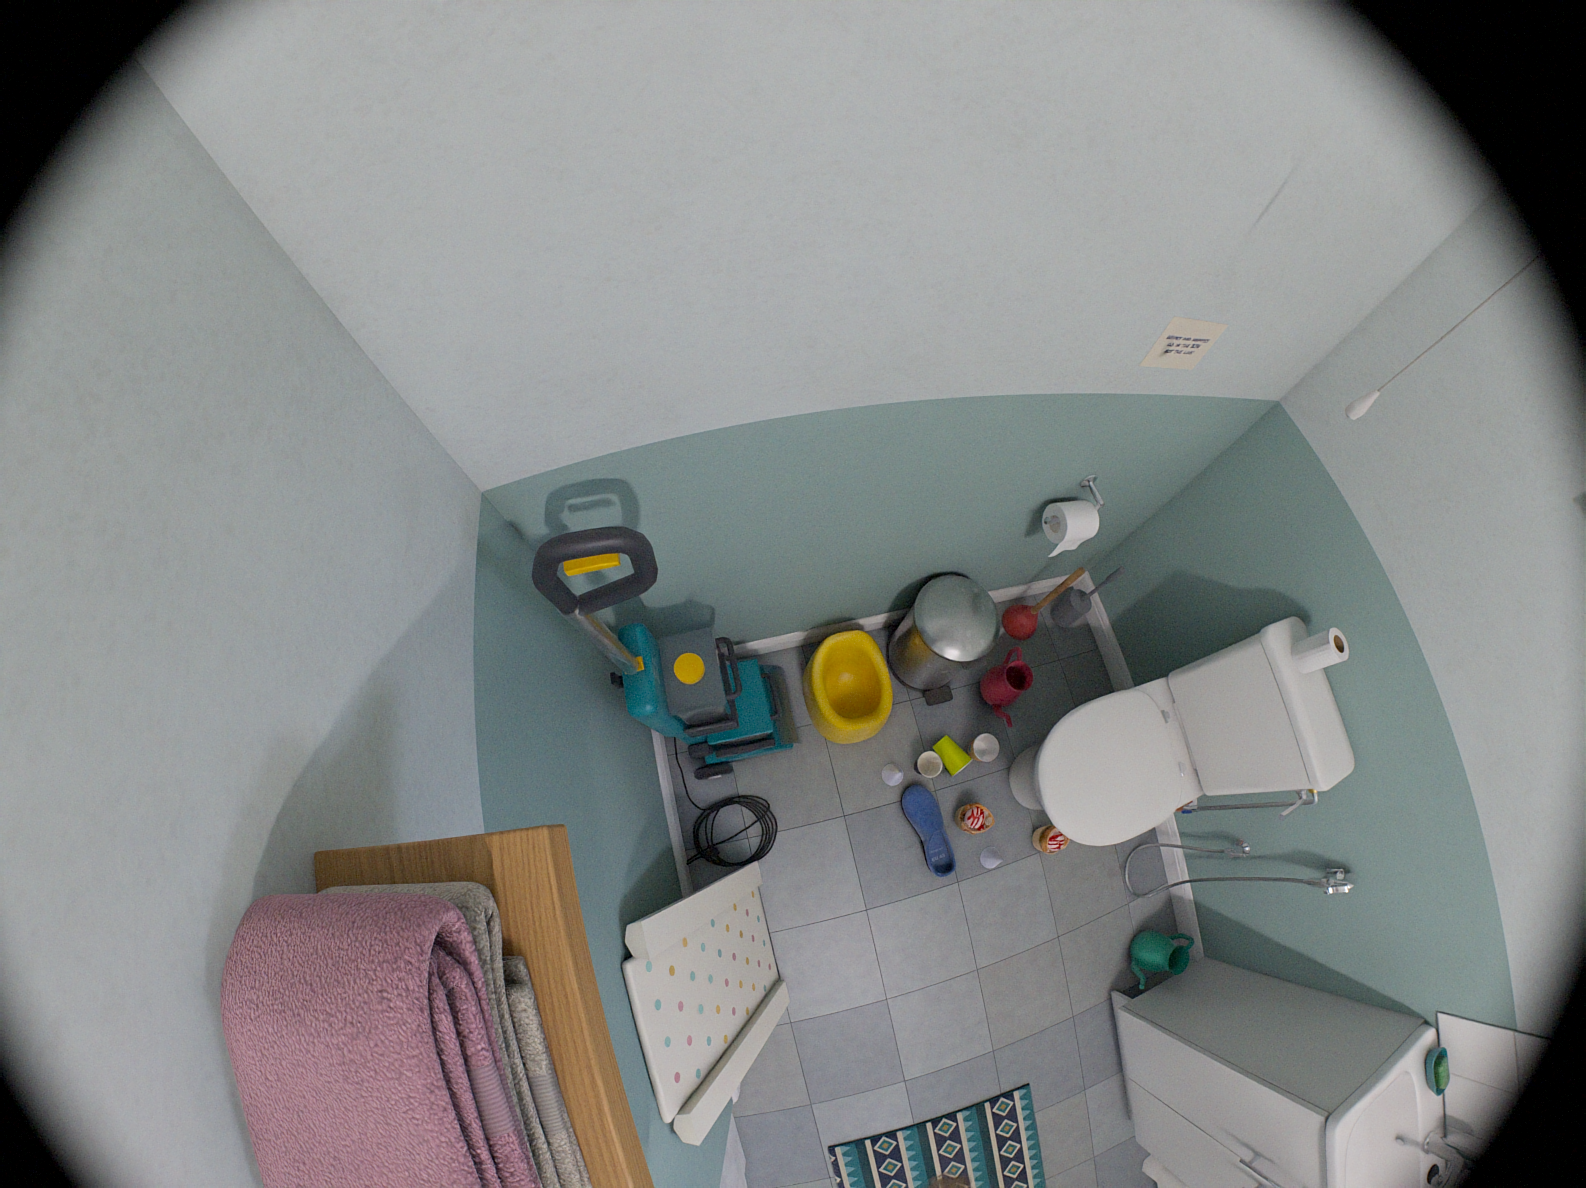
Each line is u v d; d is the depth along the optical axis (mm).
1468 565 373
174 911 128
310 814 238
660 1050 658
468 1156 116
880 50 209
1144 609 1279
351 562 325
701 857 1333
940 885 1311
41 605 91
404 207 241
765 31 192
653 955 718
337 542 309
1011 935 1246
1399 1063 363
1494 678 347
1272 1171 444
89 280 92
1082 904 1259
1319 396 572
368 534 351
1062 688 1491
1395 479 471
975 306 469
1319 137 204
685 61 205
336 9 105
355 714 306
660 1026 687
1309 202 275
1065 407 669
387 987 133
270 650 231
